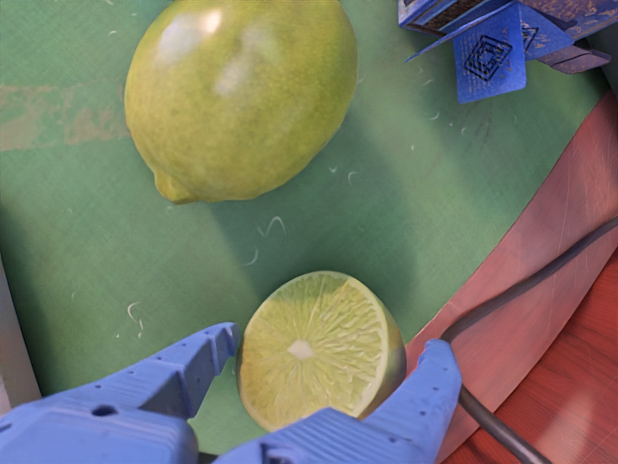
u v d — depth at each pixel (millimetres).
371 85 117
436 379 69
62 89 90
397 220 128
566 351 189
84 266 101
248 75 55
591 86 149
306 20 57
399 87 120
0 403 86
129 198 103
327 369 84
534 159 143
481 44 99
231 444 126
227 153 61
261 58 54
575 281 167
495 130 134
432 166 128
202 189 71
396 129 122
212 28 51
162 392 63
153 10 93
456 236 136
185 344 86
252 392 92
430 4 93
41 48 86
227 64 53
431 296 137
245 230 114
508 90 91
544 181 147
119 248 104
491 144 134
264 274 118
